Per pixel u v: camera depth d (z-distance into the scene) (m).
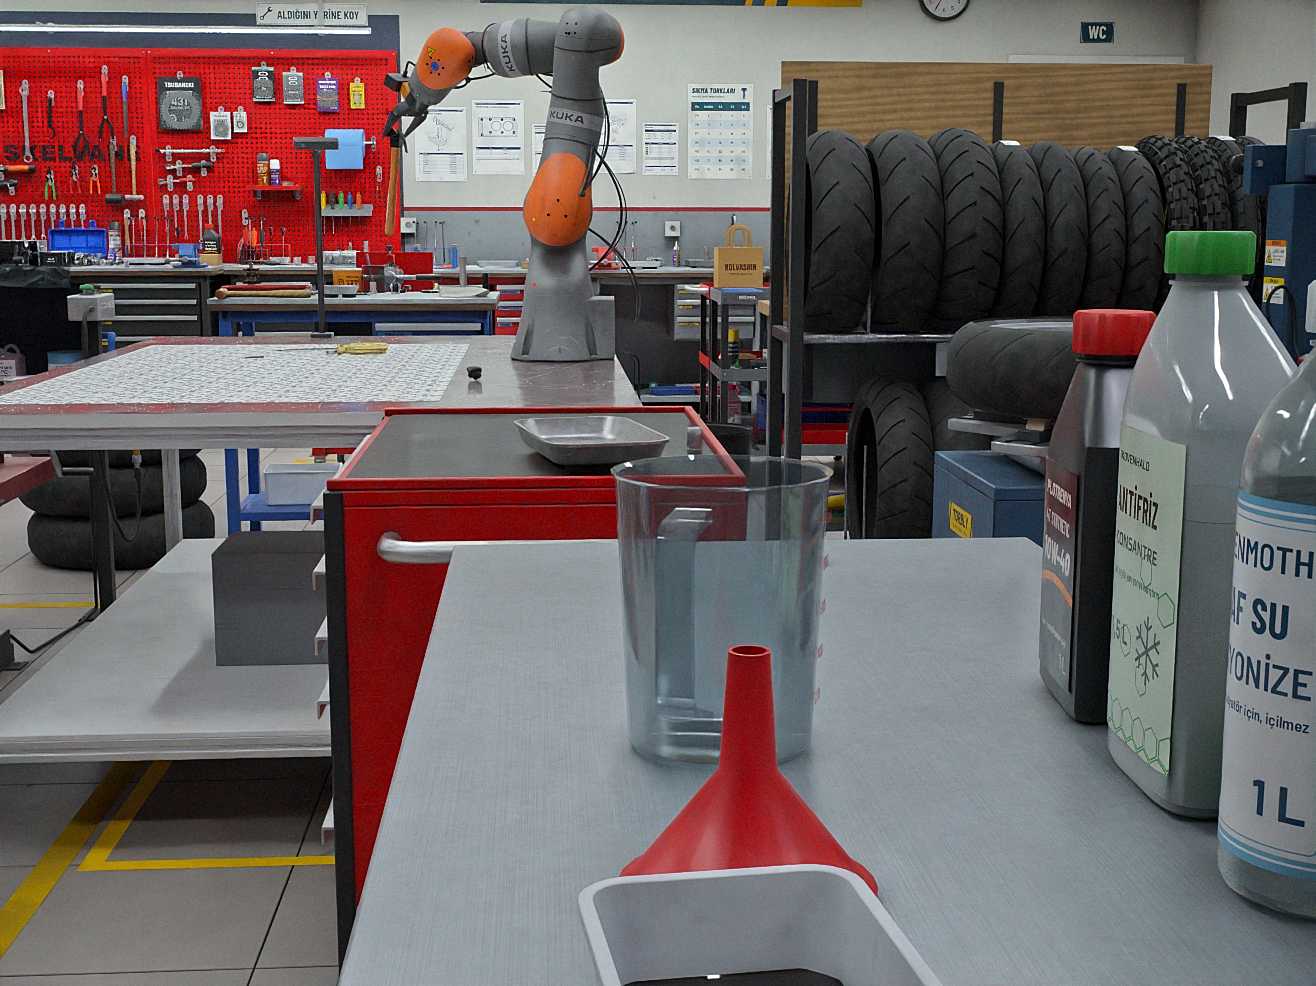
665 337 9.787
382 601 1.809
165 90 9.285
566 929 0.649
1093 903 0.675
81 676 3.418
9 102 9.263
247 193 9.440
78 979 2.573
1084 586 0.898
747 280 7.499
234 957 2.649
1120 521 0.825
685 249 9.709
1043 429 3.371
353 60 9.361
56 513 5.483
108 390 3.312
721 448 2.026
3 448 2.940
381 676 1.822
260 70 9.305
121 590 5.234
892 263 4.697
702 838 0.656
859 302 4.770
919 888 0.689
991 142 5.300
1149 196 4.749
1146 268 4.754
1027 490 3.319
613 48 3.938
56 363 9.235
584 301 4.013
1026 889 0.689
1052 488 0.953
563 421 2.076
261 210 9.461
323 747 3.082
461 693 0.970
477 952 0.629
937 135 4.891
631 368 9.802
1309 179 3.478
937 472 3.794
